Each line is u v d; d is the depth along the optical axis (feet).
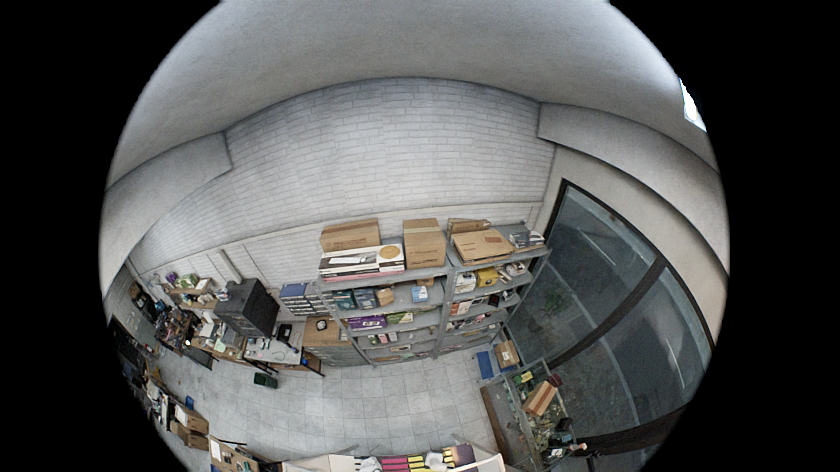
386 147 3.258
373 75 2.093
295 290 4.875
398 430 4.959
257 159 2.657
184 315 4.479
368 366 7.300
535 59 0.899
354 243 3.773
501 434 3.786
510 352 5.660
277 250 4.209
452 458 2.658
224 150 2.091
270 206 3.419
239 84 0.728
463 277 4.413
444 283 4.893
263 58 0.556
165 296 3.730
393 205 4.125
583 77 0.750
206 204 2.682
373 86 2.405
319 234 4.211
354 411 5.524
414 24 0.675
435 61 1.580
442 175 3.848
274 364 6.157
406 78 2.392
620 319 2.160
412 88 2.546
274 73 0.942
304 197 3.533
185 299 3.745
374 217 4.152
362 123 2.852
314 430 4.454
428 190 4.034
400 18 0.576
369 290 4.067
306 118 2.498
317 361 6.711
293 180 3.224
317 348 5.501
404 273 3.670
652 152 0.715
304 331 5.733
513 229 4.842
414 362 7.489
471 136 3.332
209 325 4.784
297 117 2.425
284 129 2.488
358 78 2.128
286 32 0.377
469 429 4.798
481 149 3.549
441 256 3.617
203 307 4.007
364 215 4.084
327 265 3.334
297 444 3.635
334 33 0.637
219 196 2.750
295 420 4.604
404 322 5.203
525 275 4.928
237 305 3.689
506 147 3.557
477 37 0.801
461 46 1.051
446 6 0.403
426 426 5.092
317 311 5.343
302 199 3.549
